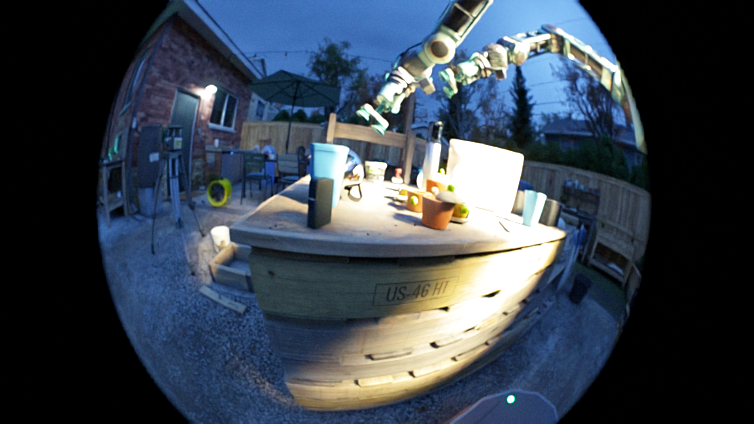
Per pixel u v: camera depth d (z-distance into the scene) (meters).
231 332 0.534
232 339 0.499
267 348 0.556
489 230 0.298
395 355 0.284
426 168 0.539
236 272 0.821
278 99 3.406
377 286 0.215
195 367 0.206
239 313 0.675
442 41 0.254
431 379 0.349
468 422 0.169
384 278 0.214
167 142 0.584
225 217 1.810
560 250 0.421
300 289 0.193
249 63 3.135
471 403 0.342
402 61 0.324
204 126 2.518
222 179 2.137
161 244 0.730
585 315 0.458
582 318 0.458
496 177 0.481
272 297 0.187
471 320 0.319
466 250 0.227
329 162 0.265
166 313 0.307
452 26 0.227
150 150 0.801
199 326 0.431
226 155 3.148
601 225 1.227
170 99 1.124
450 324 0.297
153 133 0.788
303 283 0.192
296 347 0.224
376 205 0.370
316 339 0.228
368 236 0.205
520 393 0.184
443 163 1.307
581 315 0.499
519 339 0.643
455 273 0.244
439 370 0.338
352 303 0.213
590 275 1.013
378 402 0.336
